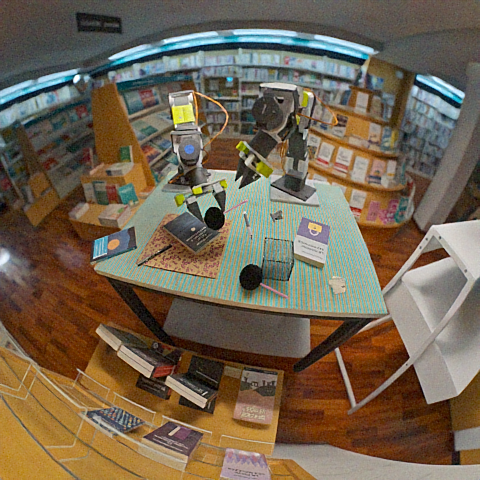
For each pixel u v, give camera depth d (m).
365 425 0.731
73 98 3.596
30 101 2.266
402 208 1.609
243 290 0.489
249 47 2.999
